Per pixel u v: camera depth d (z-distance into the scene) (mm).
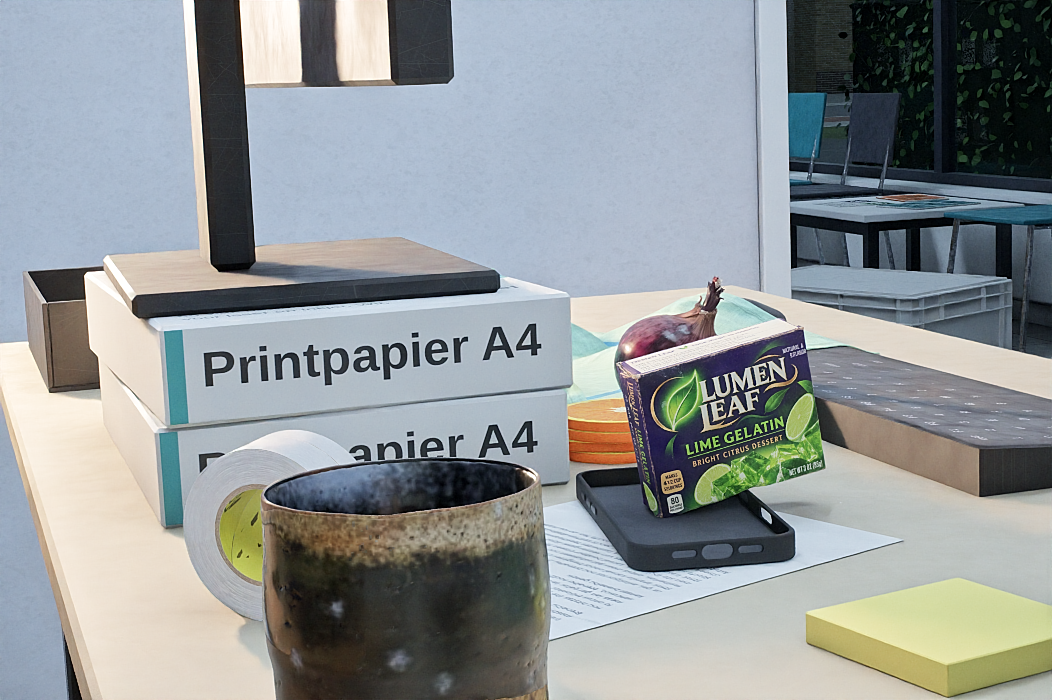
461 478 558
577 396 1178
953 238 5832
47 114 2155
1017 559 786
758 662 665
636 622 719
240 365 898
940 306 4179
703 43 2399
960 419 983
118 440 1085
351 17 858
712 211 2434
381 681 491
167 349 885
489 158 2329
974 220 5846
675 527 846
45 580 2226
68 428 1178
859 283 4397
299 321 905
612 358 1306
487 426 944
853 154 7274
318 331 909
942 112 7204
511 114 2331
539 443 954
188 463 899
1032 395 1084
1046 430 957
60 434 1159
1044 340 6138
